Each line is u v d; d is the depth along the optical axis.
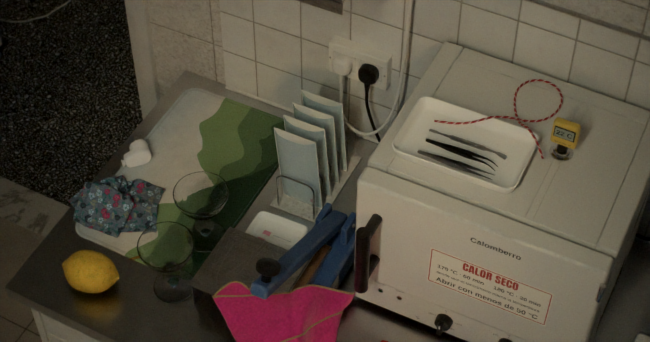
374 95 2.137
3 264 3.146
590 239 1.643
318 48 2.120
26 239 3.207
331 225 1.934
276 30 2.139
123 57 3.710
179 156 2.195
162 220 2.090
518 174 1.717
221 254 1.960
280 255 1.959
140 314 1.954
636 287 1.991
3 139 3.466
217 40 2.249
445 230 1.703
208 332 1.931
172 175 2.163
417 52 2.010
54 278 2.003
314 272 1.924
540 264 1.655
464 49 1.913
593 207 1.684
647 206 2.000
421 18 1.950
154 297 1.978
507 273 1.705
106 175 2.165
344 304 1.932
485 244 1.681
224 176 2.162
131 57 3.709
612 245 1.636
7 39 3.774
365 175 1.726
